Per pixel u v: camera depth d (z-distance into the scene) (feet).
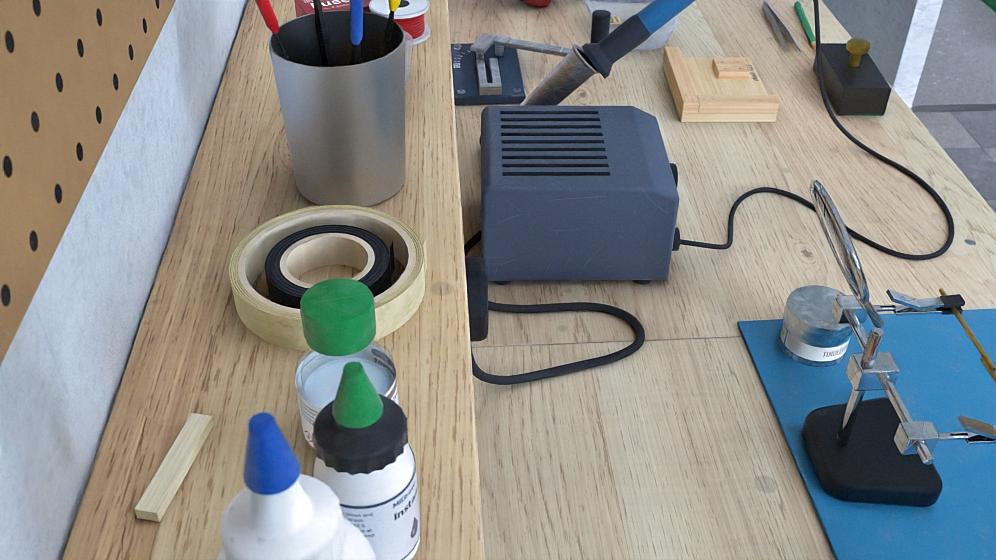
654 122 2.497
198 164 1.836
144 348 1.437
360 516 1.049
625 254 2.327
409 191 1.770
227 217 1.701
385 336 1.462
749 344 2.217
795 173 2.807
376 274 1.489
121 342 1.418
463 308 1.514
